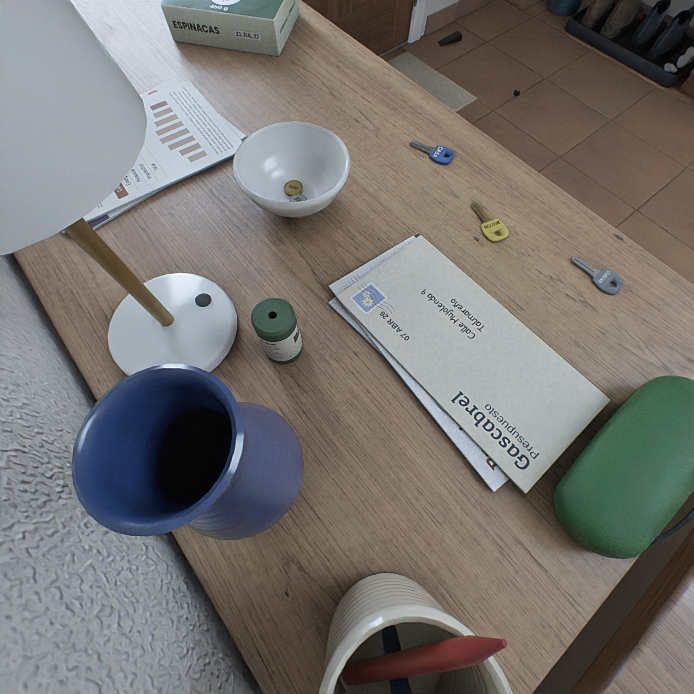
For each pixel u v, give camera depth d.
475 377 0.300
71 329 0.322
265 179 0.370
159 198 0.383
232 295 0.338
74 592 0.170
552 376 0.301
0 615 0.133
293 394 0.302
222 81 0.459
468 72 1.858
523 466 0.273
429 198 0.387
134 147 0.148
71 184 0.130
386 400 0.301
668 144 1.667
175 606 0.232
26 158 0.117
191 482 0.223
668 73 1.783
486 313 0.323
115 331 0.305
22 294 0.347
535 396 0.294
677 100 1.790
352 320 0.326
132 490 0.130
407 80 0.465
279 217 0.375
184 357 0.296
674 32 1.730
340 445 0.286
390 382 0.307
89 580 0.183
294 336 0.275
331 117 0.435
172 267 0.349
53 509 0.193
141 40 0.491
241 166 0.344
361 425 0.292
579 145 1.657
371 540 0.260
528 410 0.290
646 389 0.279
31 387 0.253
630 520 0.232
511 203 0.386
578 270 0.353
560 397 0.294
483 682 0.167
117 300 0.334
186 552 0.257
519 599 0.247
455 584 0.250
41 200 0.126
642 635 0.259
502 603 0.246
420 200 0.386
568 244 0.366
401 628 0.234
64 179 0.128
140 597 0.208
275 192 0.376
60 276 0.344
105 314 0.329
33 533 0.171
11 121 0.110
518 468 0.272
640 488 0.239
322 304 0.335
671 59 1.863
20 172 0.118
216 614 0.270
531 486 0.267
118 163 0.142
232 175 0.397
